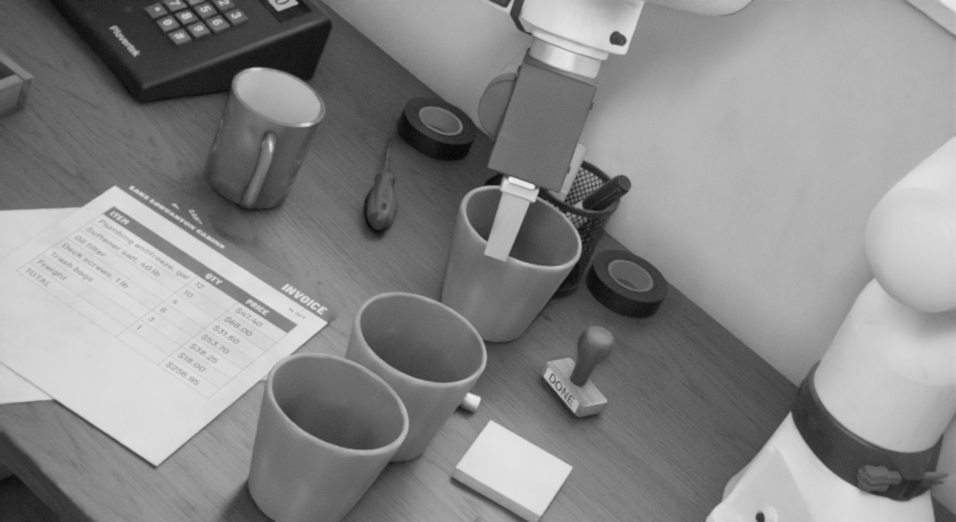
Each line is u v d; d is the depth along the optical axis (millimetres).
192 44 2226
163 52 2213
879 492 1938
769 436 2141
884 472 1918
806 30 2134
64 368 1874
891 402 1910
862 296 1936
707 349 2212
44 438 1808
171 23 2236
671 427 2099
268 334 1996
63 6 2250
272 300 2033
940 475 1950
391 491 1902
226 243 2072
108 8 2244
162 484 1815
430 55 2399
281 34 2253
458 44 2374
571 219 2135
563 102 1909
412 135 2292
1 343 1870
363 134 2284
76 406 1845
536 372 2091
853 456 1933
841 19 2110
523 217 1958
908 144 2102
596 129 2299
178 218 2075
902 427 1921
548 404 2062
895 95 2097
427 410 1885
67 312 1927
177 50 2218
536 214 2123
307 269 2088
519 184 1923
